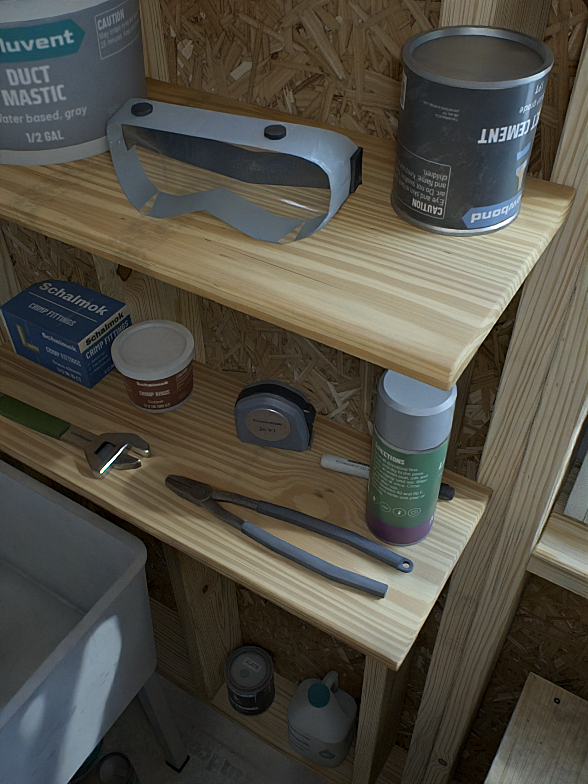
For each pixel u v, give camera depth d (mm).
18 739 983
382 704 1255
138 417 849
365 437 821
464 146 446
